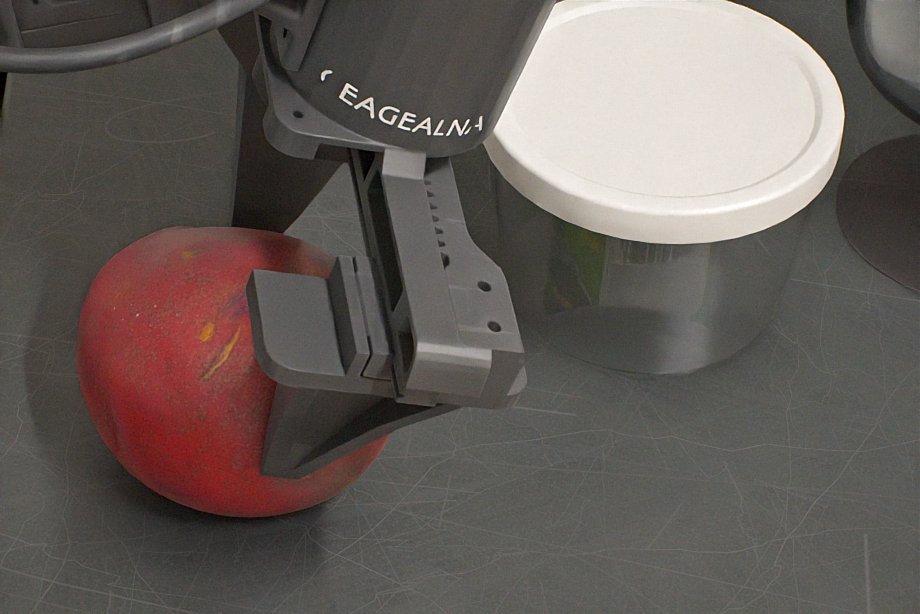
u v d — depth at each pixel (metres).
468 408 0.646
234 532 0.610
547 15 0.512
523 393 0.651
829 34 0.779
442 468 0.629
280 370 0.494
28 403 0.641
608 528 0.615
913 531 0.618
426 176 0.532
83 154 0.720
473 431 0.639
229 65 0.756
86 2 0.483
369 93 0.508
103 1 0.483
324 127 0.513
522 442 0.637
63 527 0.609
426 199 0.516
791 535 0.615
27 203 0.703
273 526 0.612
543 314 0.674
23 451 0.628
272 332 0.499
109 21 0.487
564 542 0.611
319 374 0.496
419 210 0.512
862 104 0.752
